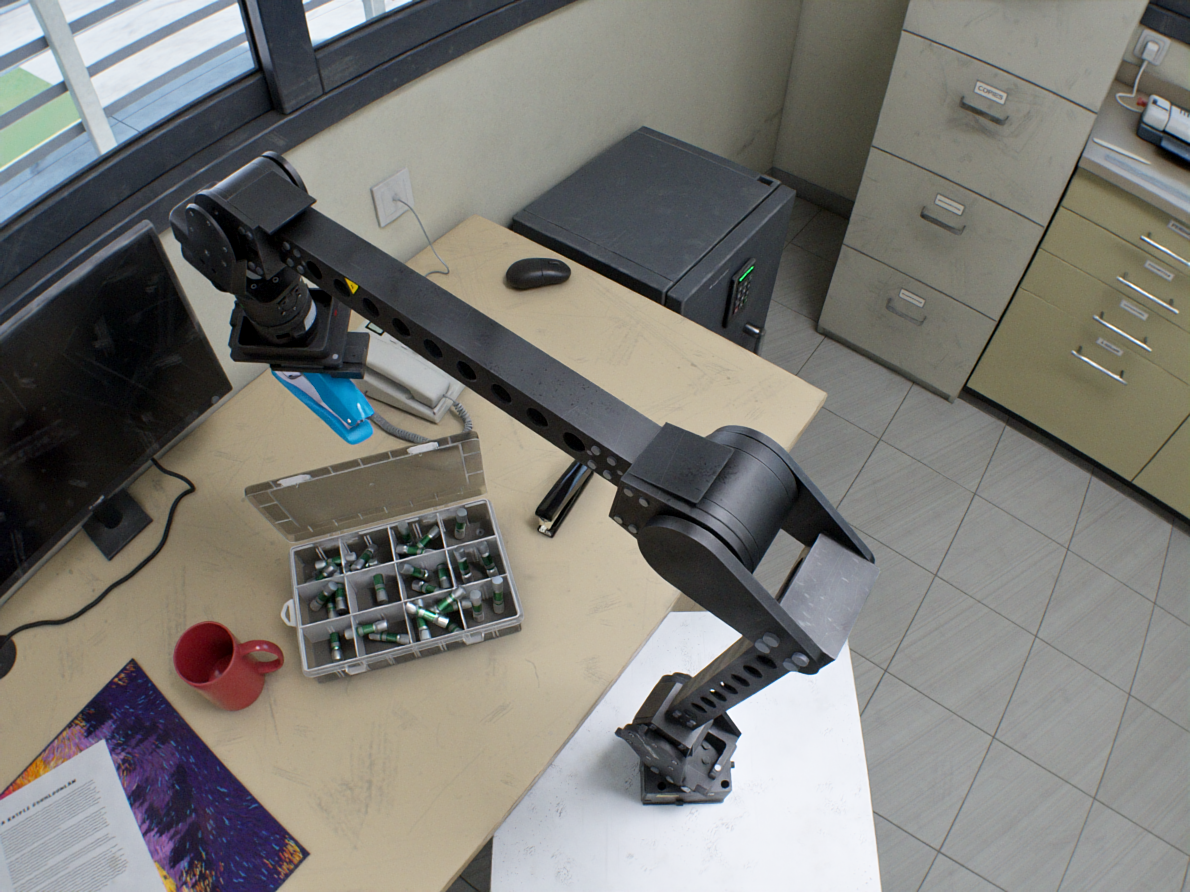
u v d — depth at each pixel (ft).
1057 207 5.241
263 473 3.459
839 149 8.033
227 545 3.224
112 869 2.339
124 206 2.780
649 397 3.770
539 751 2.747
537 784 2.773
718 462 1.340
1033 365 6.076
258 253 1.577
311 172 3.497
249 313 1.901
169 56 11.777
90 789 2.514
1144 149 4.741
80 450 2.672
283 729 2.750
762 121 7.810
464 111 4.155
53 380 2.422
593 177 5.278
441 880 2.449
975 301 5.963
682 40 5.634
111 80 11.370
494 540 3.130
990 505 6.263
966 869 4.490
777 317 7.558
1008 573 5.865
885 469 6.475
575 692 2.888
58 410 2.499
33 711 2.689
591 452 1.440
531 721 2.816
